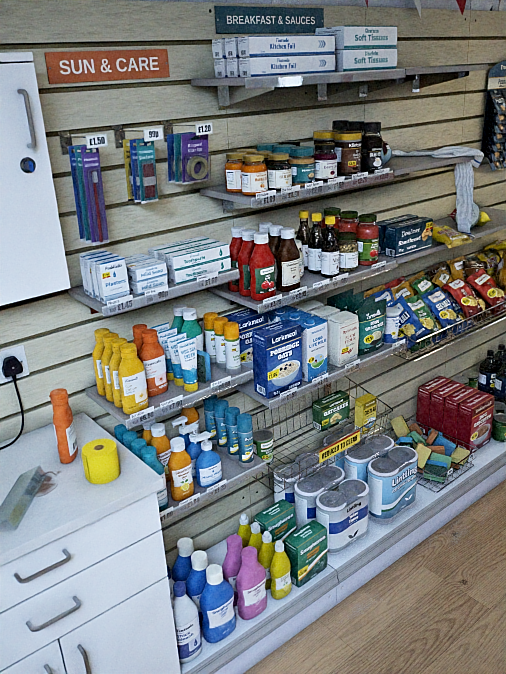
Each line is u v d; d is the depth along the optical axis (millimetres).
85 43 1560
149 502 1523
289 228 1847
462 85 2521
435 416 2860
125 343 1639
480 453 2787
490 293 2647
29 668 1431
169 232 1856
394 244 2151
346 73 1783
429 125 2459
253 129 1936
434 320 2414
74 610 1421
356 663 2019
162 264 1635
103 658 1566
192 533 2244
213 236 1950
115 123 1652
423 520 2458
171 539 2187
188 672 1836
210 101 1814
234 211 1975
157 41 1677
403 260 2176
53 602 1424
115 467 1501
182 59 1723
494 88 2644
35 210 1411
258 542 2114
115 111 1643
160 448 1828
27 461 1595
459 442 2792
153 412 1681
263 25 1853
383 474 2306
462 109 2563
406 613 2194
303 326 1939
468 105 2581
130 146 1592
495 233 2978
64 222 1638
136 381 1634
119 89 1634
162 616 1658
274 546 2090
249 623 1989
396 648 2064
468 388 2854
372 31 1814
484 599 2233
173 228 1867
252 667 2024
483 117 2670
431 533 2554
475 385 3006
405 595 2269
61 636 1470
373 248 2077
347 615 2199
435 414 2856
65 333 1725
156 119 1723
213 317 1874
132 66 1635
